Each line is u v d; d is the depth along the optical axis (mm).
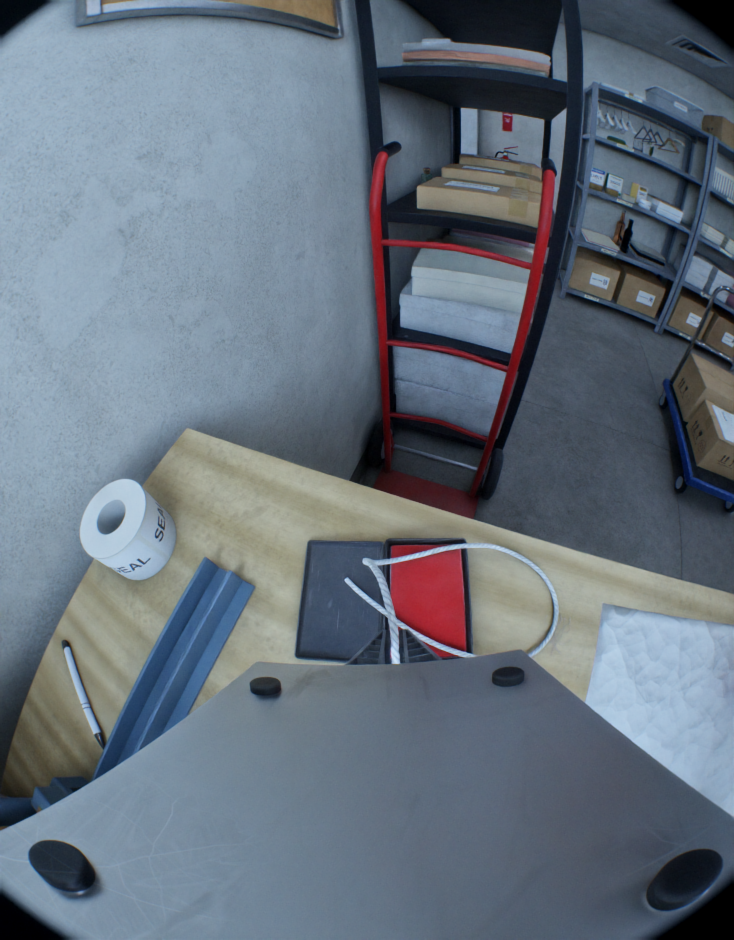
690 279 1531
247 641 273
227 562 319
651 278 1818
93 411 324
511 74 346
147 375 387
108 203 233
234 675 254
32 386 240
